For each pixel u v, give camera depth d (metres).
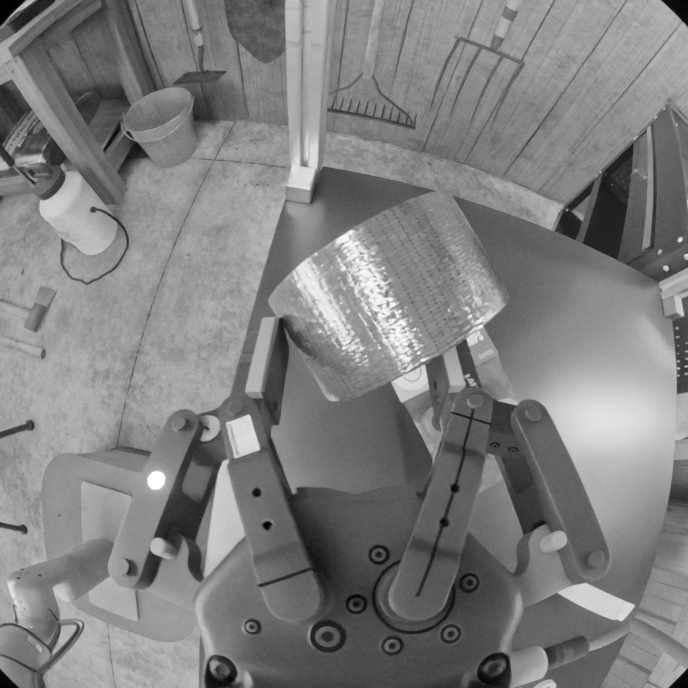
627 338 0.342
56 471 0.599
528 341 0.324
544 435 0.086
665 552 0.381
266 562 0.063
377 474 0.282
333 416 0.290
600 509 0.289
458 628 0.055
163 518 0.077
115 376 0.951
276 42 0.745
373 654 0.053
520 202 1.254
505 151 1.110
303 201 0.331
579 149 0.949
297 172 0.312
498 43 0.592
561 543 0.064
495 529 0.278
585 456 0.302
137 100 0.954
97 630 0.715
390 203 0.344
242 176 1.153
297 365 0.297
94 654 0.674
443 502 0.072
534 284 0.340
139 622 0.536
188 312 1.021
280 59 0.886
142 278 1.031
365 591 0.064
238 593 0.064
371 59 0.738
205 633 0.056
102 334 0.975
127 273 1.030
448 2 0.577
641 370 0.334
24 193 0.969
